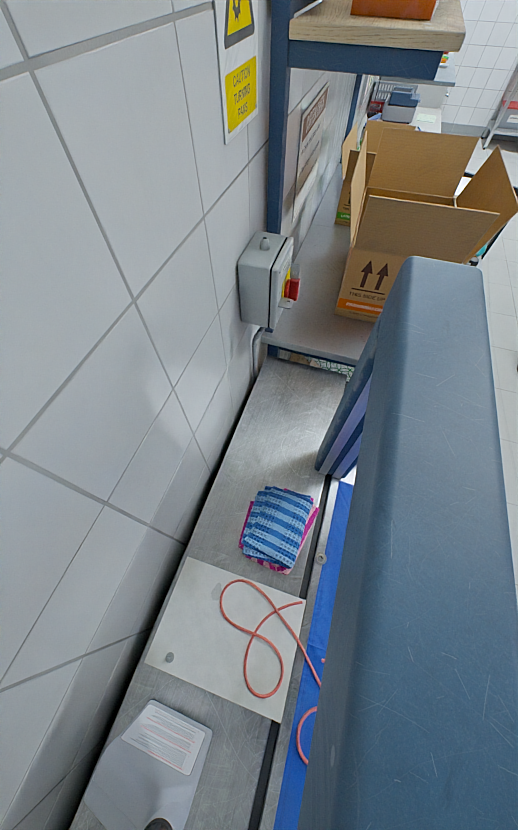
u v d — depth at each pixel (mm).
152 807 352
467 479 202
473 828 124
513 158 3844
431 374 250
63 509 314
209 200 429
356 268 876
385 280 883
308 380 975
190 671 593
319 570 689
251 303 668
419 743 137
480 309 293
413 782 131
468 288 309
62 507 312
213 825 493
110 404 341
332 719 163
